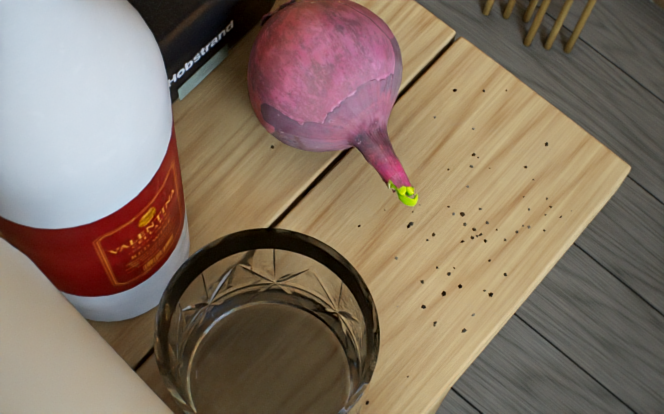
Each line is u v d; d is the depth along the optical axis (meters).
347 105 0.503
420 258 0.538
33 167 0.355
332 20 0.502
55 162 0.355
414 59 0.576
